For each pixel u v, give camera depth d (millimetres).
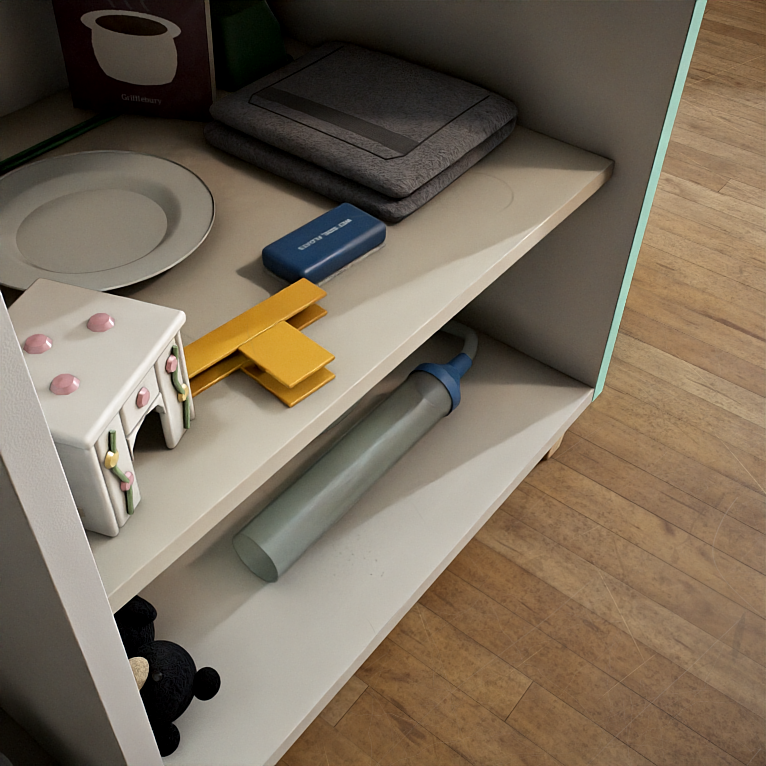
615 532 876
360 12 808
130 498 458
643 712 749
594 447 953
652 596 827
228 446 506
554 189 698
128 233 638
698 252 1200
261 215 666
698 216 1259
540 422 848
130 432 448
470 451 821
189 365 525
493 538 868
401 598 711
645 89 681
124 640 631
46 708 525
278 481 792
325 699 660
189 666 624
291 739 641
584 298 828
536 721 742
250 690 656
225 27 775
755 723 745
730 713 751
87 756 528
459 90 734
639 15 654
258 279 612
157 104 750
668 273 1167
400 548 745
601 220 769
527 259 844
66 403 419
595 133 727
